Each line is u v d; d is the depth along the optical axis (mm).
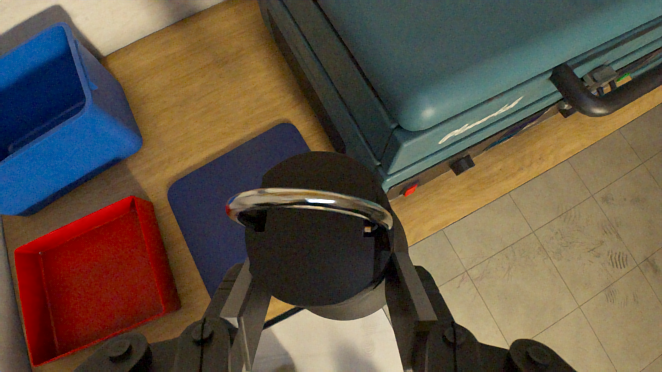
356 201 64
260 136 519
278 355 432
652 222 1315
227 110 540
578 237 1317
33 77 468
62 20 488
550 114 431
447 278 1300
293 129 520
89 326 448
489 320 1247
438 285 1294
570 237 1319
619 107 223
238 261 466
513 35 198
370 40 207
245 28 588
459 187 485
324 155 95
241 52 573
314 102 446
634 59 357
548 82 257
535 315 1241
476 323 1246
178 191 500
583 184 1379
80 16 498
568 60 237
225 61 569
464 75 193
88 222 467
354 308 124
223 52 575
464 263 1313
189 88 557
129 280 465
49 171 437
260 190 64
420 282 90
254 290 89
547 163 489
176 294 453
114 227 489
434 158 306
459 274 1302
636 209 1335
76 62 404
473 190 483
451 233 1349
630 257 1280
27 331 407
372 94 236
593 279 1266
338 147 428
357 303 120
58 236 464
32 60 446
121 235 485
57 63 473
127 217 492
